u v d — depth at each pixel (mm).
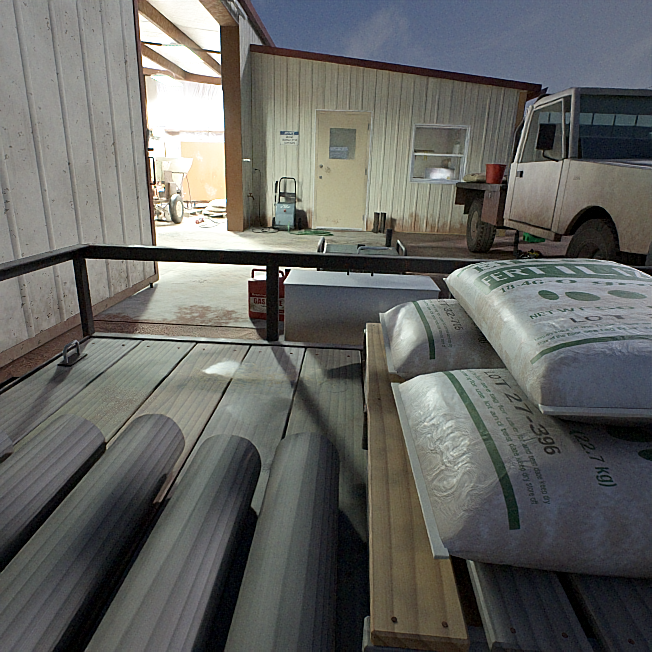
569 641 442
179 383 1231
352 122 8409
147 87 14205
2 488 639
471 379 726
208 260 1463
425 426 669
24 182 2458
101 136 3200
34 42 2481
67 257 1431
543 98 4668
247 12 7565
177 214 9095
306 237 7750
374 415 851
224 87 7489
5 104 2295
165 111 14391
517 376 642
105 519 612
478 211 6473
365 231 8889
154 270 4208
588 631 587
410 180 8733
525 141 4907
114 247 1465
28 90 2444
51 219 2683
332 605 530
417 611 468
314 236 7910
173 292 3983
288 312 1761
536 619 464
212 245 6574
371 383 982
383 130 8435
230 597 616
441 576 511
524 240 8393
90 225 3117
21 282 2461
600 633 457
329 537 612
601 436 552
